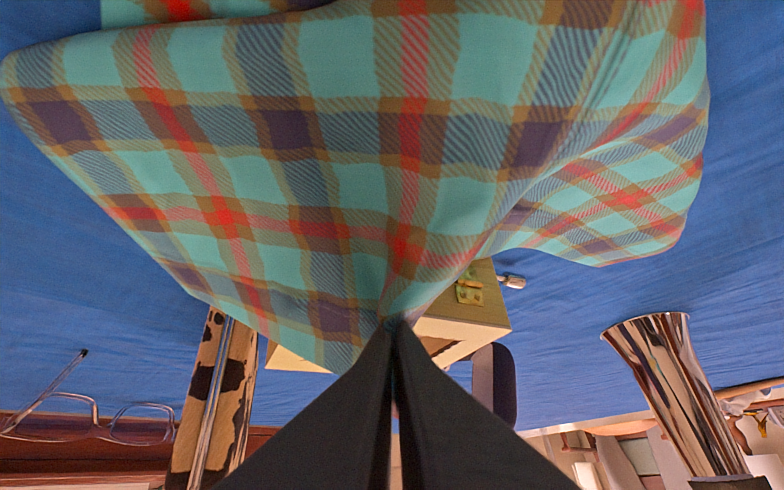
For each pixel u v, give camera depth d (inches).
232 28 2.40
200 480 5.11
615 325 9.99
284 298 3.95
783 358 14.60
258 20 2.35
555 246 6.27
